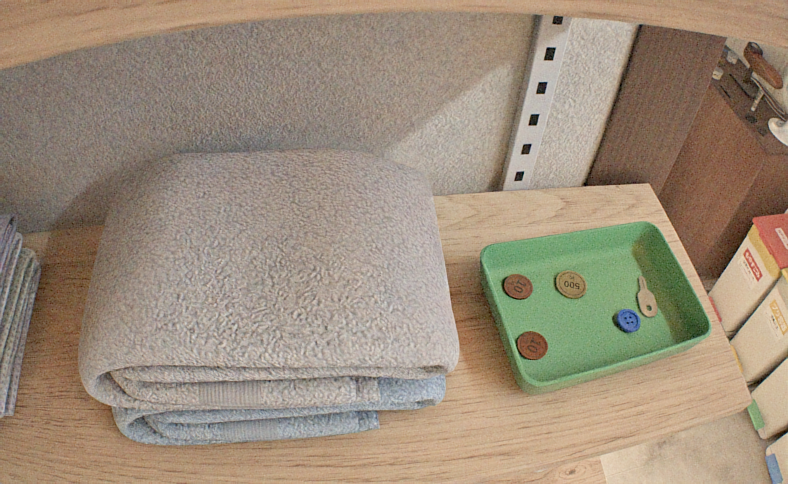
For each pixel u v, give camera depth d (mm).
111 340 253
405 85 405
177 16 78
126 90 358
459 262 437
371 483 320
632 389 369
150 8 75
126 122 380
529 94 413
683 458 1838
